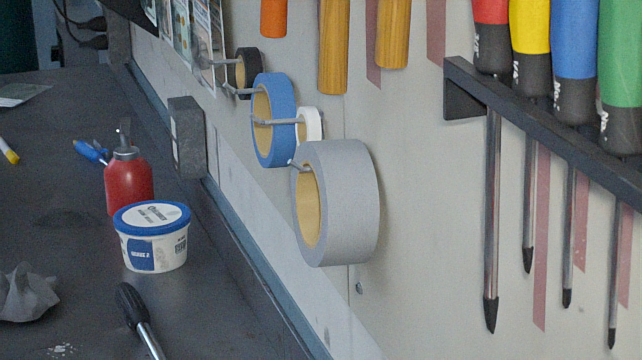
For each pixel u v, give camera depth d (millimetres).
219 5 1652
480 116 939
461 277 1019
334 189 1150
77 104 2762
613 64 647
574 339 843
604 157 668
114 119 2663
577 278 826
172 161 2139
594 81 705
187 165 2076
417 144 1073
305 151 1200
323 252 1167
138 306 1811
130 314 1800
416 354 1150
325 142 1190
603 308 798
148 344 1729
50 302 1864
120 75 2854
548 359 885
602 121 670
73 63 3239
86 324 1836
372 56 1150
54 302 1867
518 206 897
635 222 746
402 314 1171
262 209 1766
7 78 2952
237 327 1813
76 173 2385
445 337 1073
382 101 1143
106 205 2239
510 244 919
